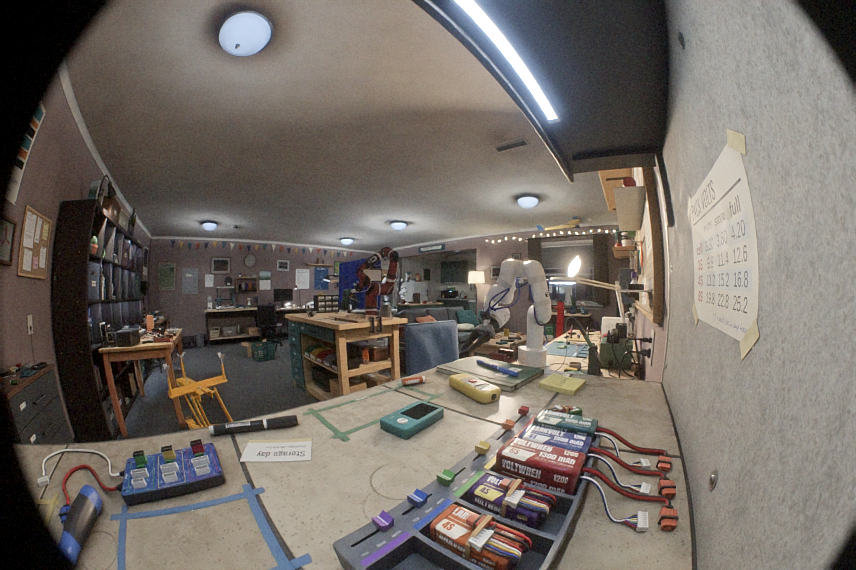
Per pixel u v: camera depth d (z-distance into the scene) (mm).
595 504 169
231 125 1247
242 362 3374
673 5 57
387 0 617
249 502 146
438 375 584
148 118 647
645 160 402
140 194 1480
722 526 62
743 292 112
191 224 3108
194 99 791
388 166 2512
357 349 2457
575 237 4614
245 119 1249
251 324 5239
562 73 233
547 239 4968
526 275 1087
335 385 2127
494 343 3283
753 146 63
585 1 112
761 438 62
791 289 53
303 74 1016
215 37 447
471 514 139
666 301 502
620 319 1776
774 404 58
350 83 1205
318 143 1873
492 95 1407
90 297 600
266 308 4488
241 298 5012
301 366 2413
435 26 818
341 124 1655
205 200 2400
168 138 985
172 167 1383
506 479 175
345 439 292
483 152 2247
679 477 165
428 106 1546
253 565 86
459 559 110
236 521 119
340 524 154
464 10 146
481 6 139
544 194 3245
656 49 138
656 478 177
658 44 129
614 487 166
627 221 915
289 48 772
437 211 4203
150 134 802
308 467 223
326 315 2576
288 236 5257
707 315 195
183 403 1638
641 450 227
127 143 682
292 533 130
